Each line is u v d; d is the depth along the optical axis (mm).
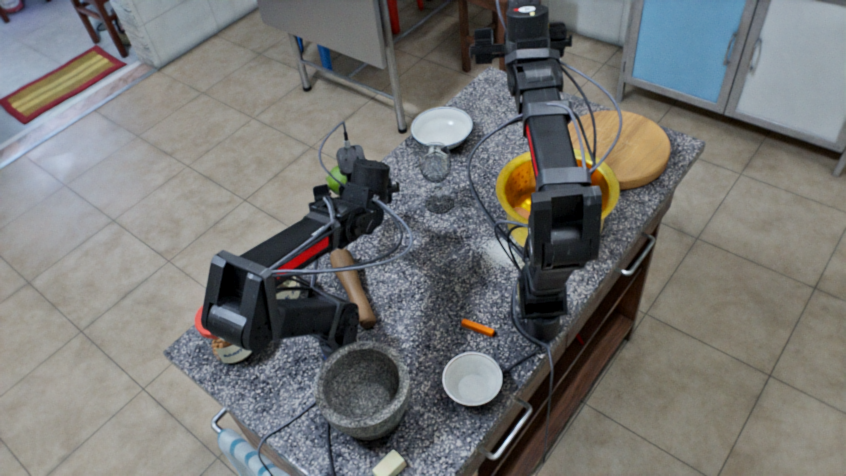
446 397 1112
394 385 1084
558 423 1794
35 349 2316
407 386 1023
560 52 1107
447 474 1024
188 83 3350
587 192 796
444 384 1083
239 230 2600
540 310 1127
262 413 1131
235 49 3521
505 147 1519
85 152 3057
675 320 2106
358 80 3199
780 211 2358
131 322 2350
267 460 1201
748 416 1869
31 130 3221
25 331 2376
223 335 861
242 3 3710
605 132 1464
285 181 2764
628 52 2648
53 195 2874
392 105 3034
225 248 2542
